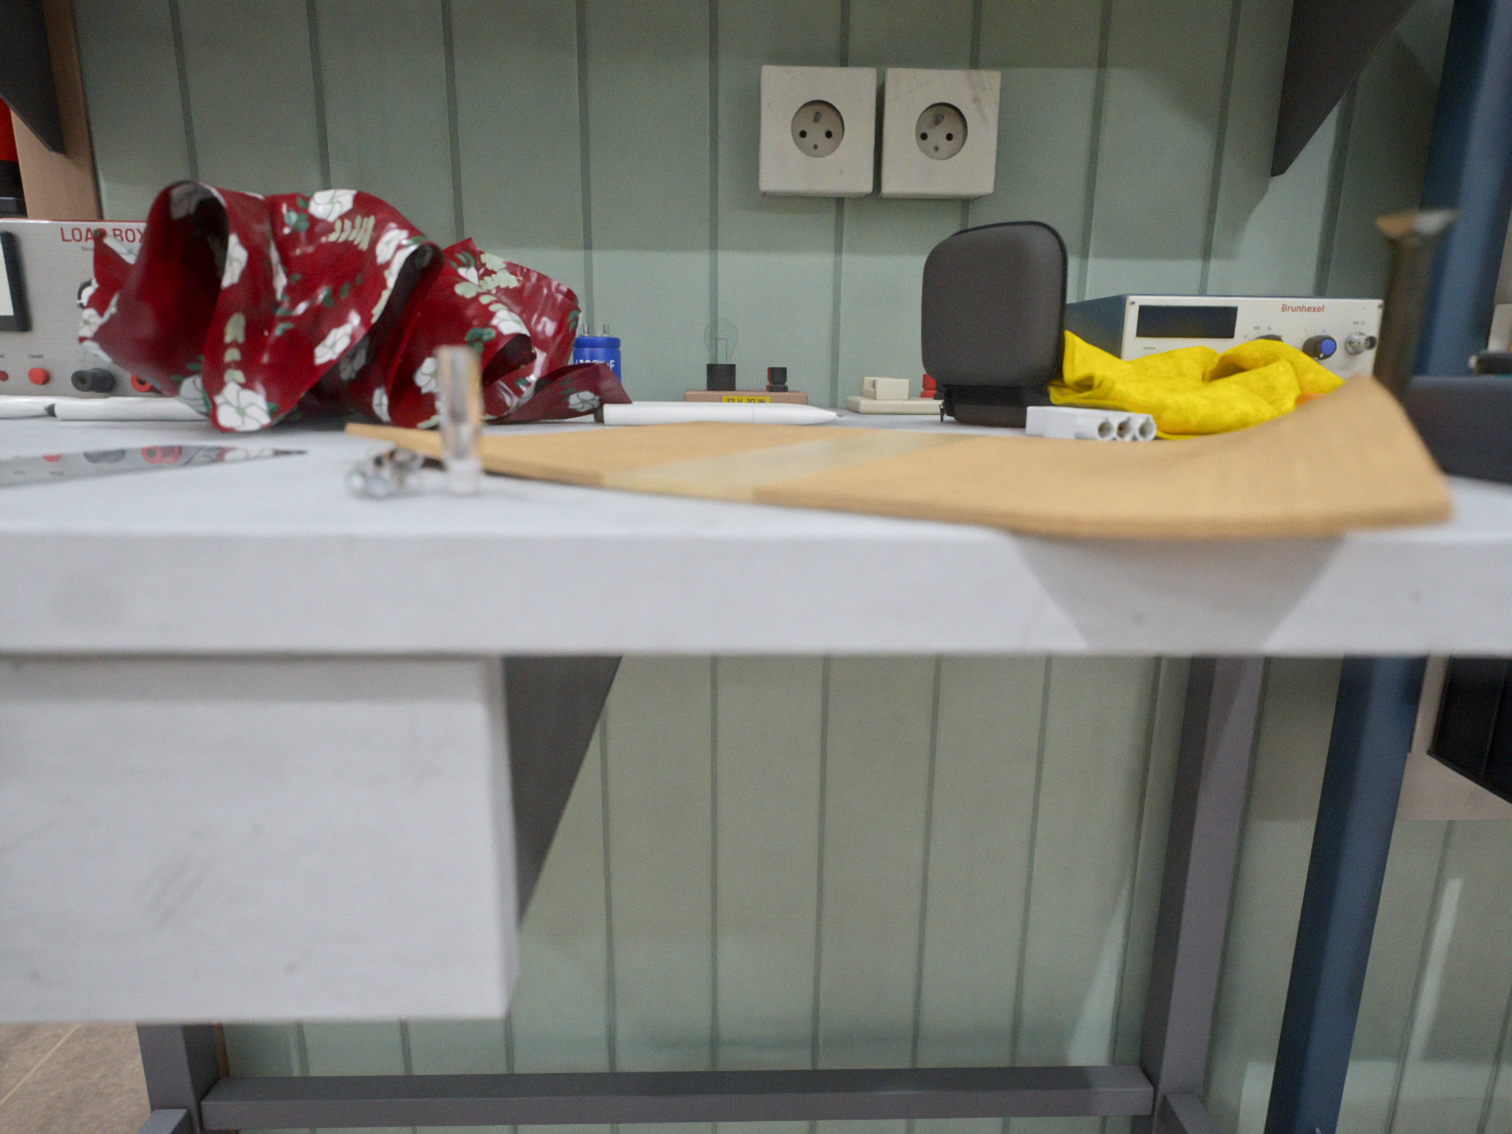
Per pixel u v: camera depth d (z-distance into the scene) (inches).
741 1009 33.57
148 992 8.75
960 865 32.46
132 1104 40.17
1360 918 28.32
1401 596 7.70
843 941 33.03
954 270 19.19
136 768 8.21
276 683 8.07
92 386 20.48
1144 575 7.59
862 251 27.52
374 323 17.10
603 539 7.38
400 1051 33.55
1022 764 31.63
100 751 8.16
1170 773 31.88
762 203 27.13
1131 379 18.80
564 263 27.36
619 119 26.48
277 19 25.61
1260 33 26.47
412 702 8.15
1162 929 31.74
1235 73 26.71
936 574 7.53
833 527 7.52
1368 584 7.66
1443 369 24.43
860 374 28.37
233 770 8.25
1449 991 34.32
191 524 7.32
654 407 19.29
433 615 7.48
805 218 27.27
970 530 7.51
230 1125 31.37
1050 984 33.72
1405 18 26.50
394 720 8.18
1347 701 27.61
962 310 19.21
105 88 25.89
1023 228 18.17
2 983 8.68
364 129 26.34
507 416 19.71
